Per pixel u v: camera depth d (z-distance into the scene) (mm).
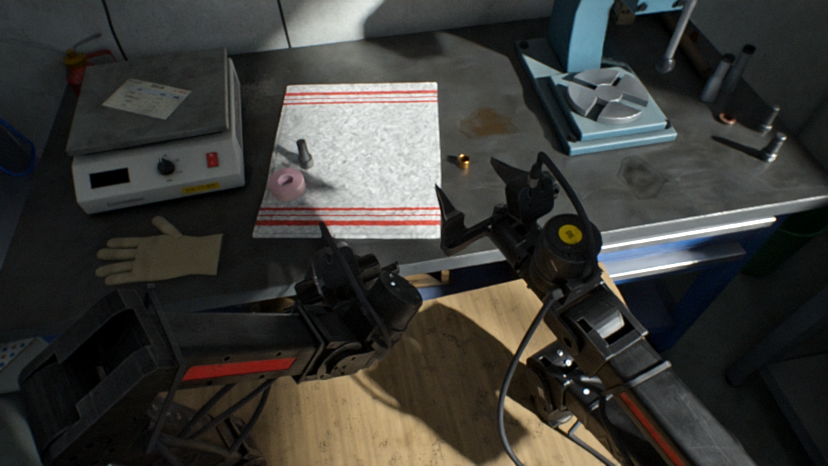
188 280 916
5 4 1135
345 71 1271
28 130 1391
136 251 943
